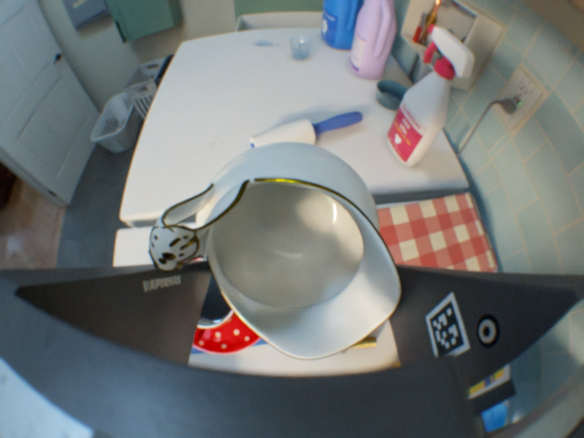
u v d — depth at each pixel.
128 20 0.935
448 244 0.320
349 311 0.105
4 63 0.420
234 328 0.290
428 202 0.348
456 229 0.330
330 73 0.537
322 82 0.517
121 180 1.529
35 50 0.648
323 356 0.096
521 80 0.259
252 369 0.278
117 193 1.482
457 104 0.480
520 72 0.253
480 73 0.365
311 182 0.085
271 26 1.084
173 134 0.441
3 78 0.467
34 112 0.867
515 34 0.224
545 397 0.172
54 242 1.277
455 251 0.315
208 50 0.593
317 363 0.285
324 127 0.409
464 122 0.471
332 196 0.084
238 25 0.939
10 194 1.443
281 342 0.099
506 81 0.300
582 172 0.174
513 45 0.243
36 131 0.933
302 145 0.102
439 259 0.310
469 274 0.053
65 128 1.243
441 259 0.310
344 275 0.137
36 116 0.896
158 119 0.462
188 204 0.081
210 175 0.400
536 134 0.264
